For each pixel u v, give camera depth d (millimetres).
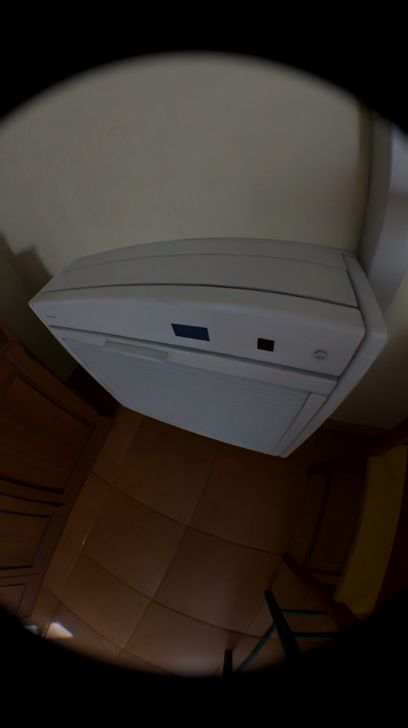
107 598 433
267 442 509
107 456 870
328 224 225
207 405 446
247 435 520
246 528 586
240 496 669
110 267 351
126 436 918
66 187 295
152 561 551
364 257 205
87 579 490
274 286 209
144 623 354
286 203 230
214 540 580
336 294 184
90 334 378
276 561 476
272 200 235
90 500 742
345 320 160
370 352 160
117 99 124
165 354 312
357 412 574
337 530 478
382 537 182
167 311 241
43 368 550
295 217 242
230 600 406
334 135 109
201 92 111
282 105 101
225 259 267
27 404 506
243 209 267
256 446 579
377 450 274
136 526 653
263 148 170
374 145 83
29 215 381
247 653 210
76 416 719
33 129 148
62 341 488
